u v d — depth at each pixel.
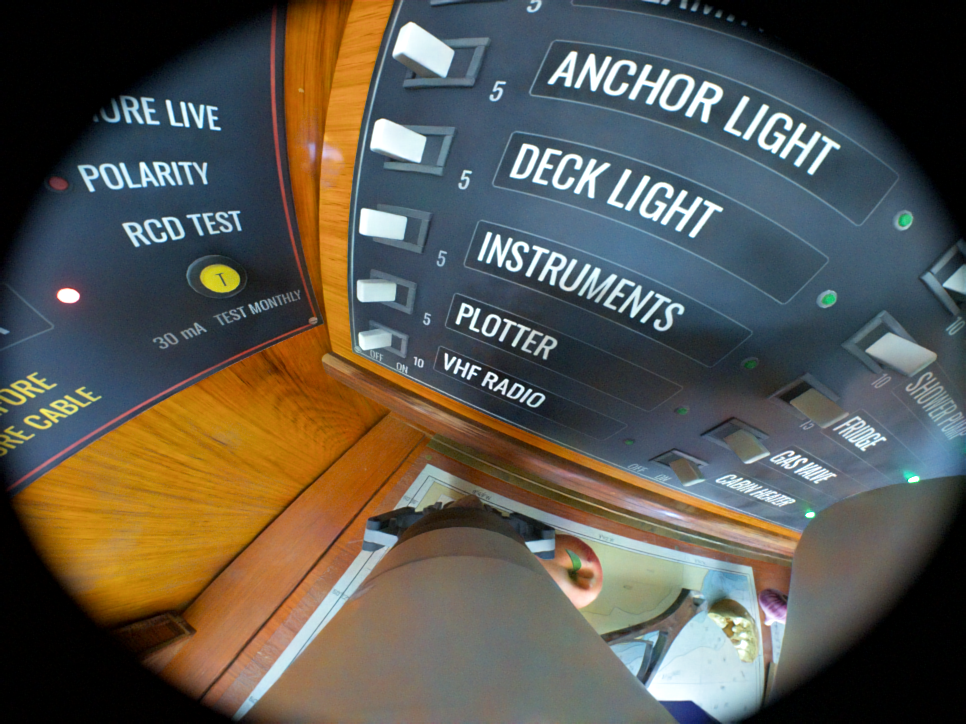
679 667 0.095
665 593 0.167
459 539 0.061
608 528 0.231
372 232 0.061
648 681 0.080
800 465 0.062
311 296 0.101
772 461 0.067
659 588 0.172
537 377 0.087
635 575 0.184
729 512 0.101
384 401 0.134
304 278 0.091
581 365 0.077
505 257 0.063
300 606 0.107
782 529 0.093
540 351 0.079
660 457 0.088
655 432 0.082
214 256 0.052
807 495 0.067
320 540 0.156
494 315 0.077
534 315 0.072
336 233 0.080
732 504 0.091
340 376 0.137
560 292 0.064
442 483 0.238
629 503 0.113
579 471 0.114
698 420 0.071
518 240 0.058
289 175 0.055
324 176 0.064
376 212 0.057
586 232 0.051
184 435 0.069
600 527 0.230
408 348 0.104
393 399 0.127
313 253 0.089
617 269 0.054
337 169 0.061
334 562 0.145
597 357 0.073
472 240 0.063
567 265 0.058
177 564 0.069
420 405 0.125
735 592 0.164
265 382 0.104
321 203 0.072
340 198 0.069
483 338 0.085
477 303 0.076
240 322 0.074
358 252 0.079
